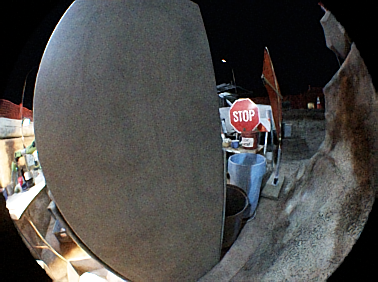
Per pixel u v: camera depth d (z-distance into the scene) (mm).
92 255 105
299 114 3919
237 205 787
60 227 487
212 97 281
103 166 144
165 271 228
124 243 159
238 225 593
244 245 614
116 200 157
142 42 153
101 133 140
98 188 138
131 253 165
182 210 251
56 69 68
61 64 71
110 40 115
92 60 108
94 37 94
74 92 102
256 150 1068
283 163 1844
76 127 113
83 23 63
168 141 215
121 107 155
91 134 130
